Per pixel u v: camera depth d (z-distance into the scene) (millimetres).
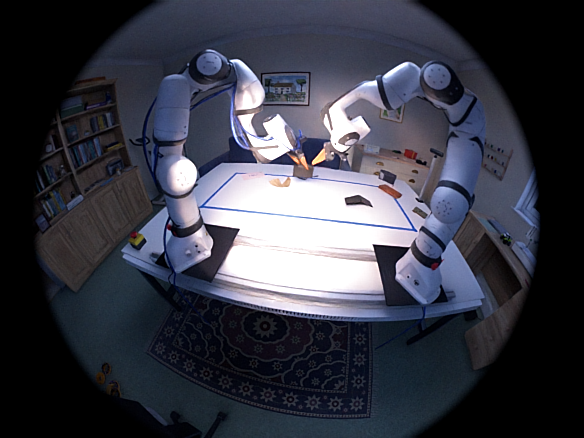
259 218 895
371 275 602
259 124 2342
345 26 1184
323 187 1206
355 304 505
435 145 1854
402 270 515
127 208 1685
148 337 850
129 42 778
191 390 630
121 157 1688
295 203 1020
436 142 1822
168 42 1193
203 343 914
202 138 2623
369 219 902
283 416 567
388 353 840
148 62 1485
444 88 209
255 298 536
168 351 807
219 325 1044
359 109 1922
